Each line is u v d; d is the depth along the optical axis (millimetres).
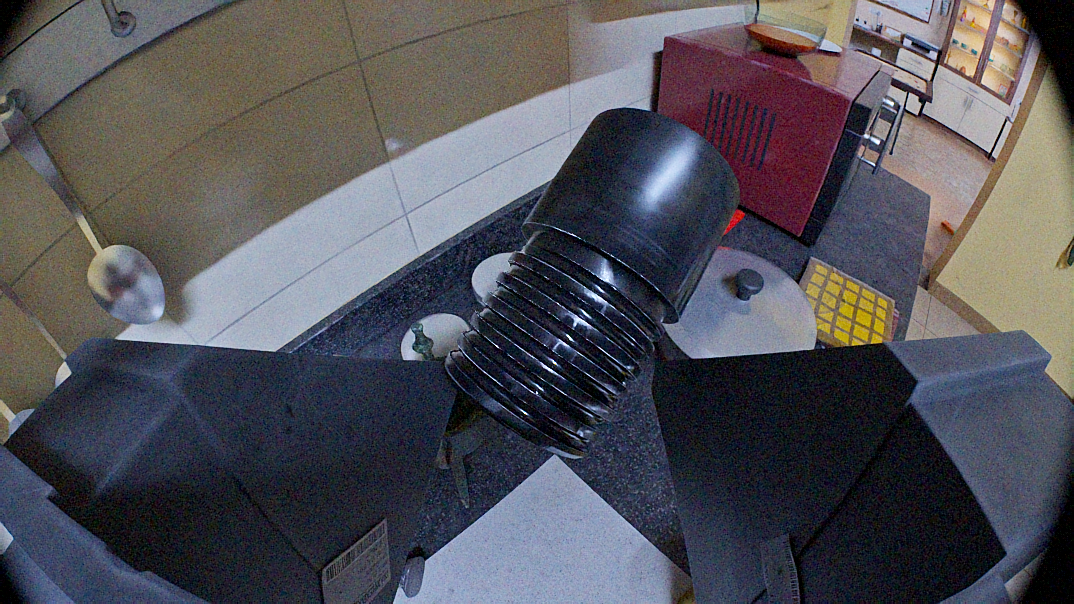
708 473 65
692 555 68
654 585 320
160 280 285
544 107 549
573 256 94
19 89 126
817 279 531
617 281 91
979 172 2333
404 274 528
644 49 614
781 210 596
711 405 66
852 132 428
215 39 243
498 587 334
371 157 421
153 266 275
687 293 97
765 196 607
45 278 216
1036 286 935
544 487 399
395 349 535
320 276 457
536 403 87
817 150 488
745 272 393
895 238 597
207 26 231
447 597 329
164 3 185
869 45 3315
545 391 89
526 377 90
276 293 425
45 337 218
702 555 62
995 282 1145
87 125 197
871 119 435
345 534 53
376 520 64
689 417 78
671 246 90
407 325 561
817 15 1116
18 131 134
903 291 513
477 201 569
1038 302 943
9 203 163
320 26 300
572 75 547
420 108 426
